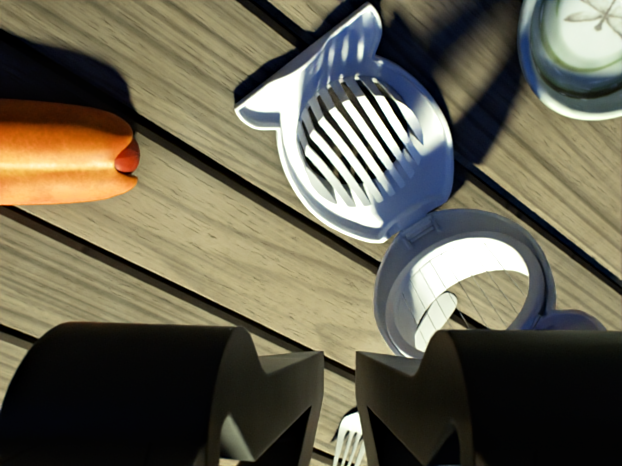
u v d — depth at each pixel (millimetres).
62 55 231
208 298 310
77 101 242
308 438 101
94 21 226
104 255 289
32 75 234
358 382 116
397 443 95
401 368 78
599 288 342
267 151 265
